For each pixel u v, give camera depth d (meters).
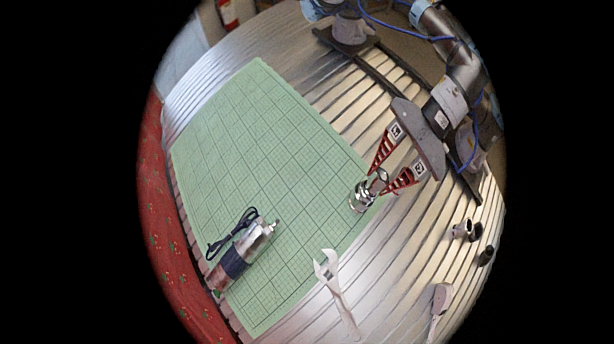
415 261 0.371
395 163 0.450
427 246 0.380
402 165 0.447
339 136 0.474
